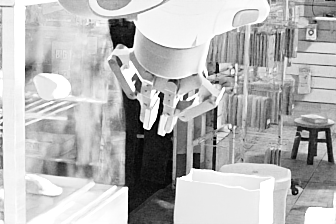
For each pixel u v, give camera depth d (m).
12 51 1.169
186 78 0.912
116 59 0.939
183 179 1.499
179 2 0.795
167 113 0.964
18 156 1.204
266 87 4.962
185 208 1.482
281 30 4.920
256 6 0.852
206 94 0.927
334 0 7.005
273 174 4.077
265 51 4.658
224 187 1.451
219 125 5.749
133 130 5.285
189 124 4.831
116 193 1.611
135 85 0.970
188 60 0.869
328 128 6.215
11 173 1.202
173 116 0.973
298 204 5.184
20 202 1.221
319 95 7.392
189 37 0.830
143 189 5.433
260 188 1.512
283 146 6.728
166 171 5.888
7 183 1.207
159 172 5.373
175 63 0.867
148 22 0.828
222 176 1.535
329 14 7.090
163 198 5.249
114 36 5.218
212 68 5.328
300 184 5.635
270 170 4.150
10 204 1.211
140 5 0.753
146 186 5.504
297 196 5.355
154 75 0.922
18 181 1.210
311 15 7.294
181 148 5.369
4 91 1.183
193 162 5.361
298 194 5.400
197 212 1.476
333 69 7.317
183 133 5.348
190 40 0.834
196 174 1.553
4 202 1.214
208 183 1.463
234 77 5.385
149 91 0.942
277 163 4.977
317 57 7.341
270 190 1.498
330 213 1.453
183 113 0.954
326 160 6.304
